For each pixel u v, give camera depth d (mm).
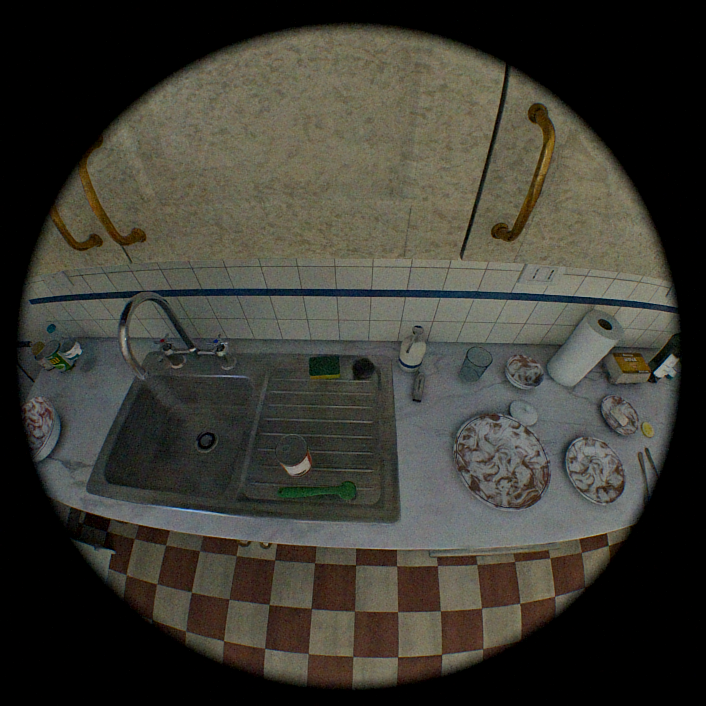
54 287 812
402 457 748
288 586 1267
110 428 798
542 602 1158
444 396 855
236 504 679
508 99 218
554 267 710
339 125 250
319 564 1327
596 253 335
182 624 1131
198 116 241
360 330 951
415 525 648
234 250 362
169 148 263
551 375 884
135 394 872
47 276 773
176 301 874
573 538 604
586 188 276
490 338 957
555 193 289
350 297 840
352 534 640
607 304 799
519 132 240
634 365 820
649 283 720
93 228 331
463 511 662
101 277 796
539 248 339
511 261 357
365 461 747
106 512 655
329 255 364
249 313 908
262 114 242
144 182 292
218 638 1109
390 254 360
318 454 761
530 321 884
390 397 852
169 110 233
